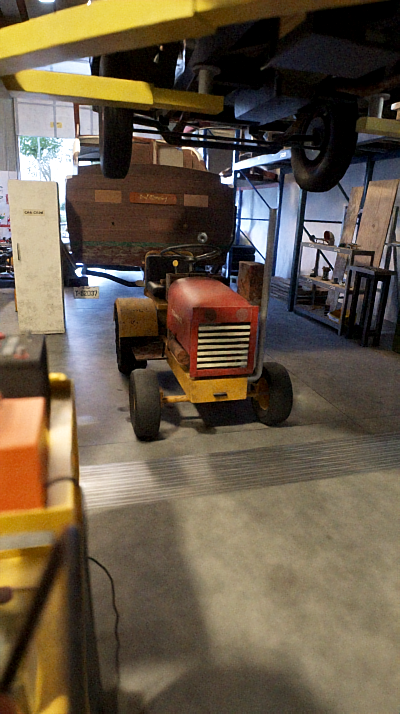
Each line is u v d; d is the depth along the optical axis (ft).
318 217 24.818
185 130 37.368
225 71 6.292
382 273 14.266
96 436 8.392
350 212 18.146
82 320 16.953
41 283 14.128
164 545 5.714
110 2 3.219
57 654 3.749
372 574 5.360
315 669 4.157
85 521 2.817
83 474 7.136
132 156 24.453
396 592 5.095
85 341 14.313
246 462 7.722
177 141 8.997
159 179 16.112
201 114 9.933
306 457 7.966
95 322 16.744
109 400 10.000
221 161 33.061
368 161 19.132
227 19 3.048
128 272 30.437
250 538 5.912
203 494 6.797
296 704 3.829
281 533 6.031
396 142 16.608
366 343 15.223
